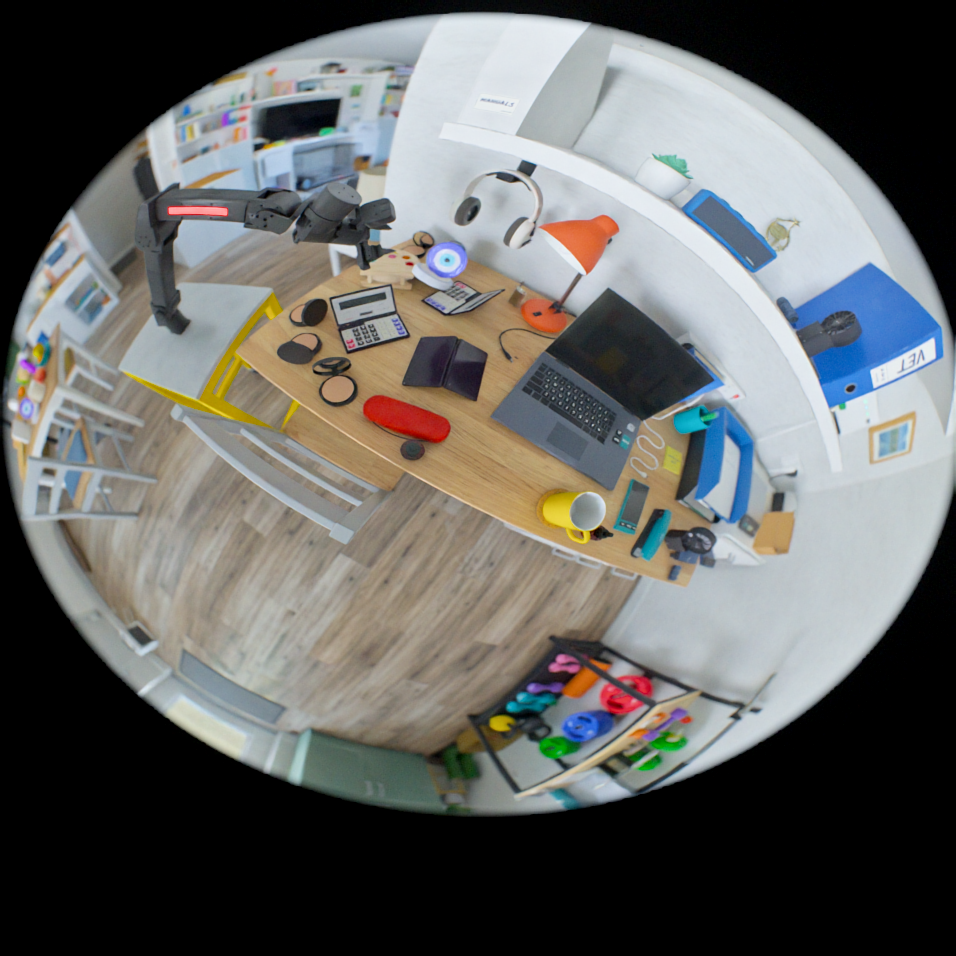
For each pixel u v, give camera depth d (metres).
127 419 0.586
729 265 0.208
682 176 0.174
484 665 0.839
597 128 0.199
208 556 0.677
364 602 0.860
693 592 0.866
